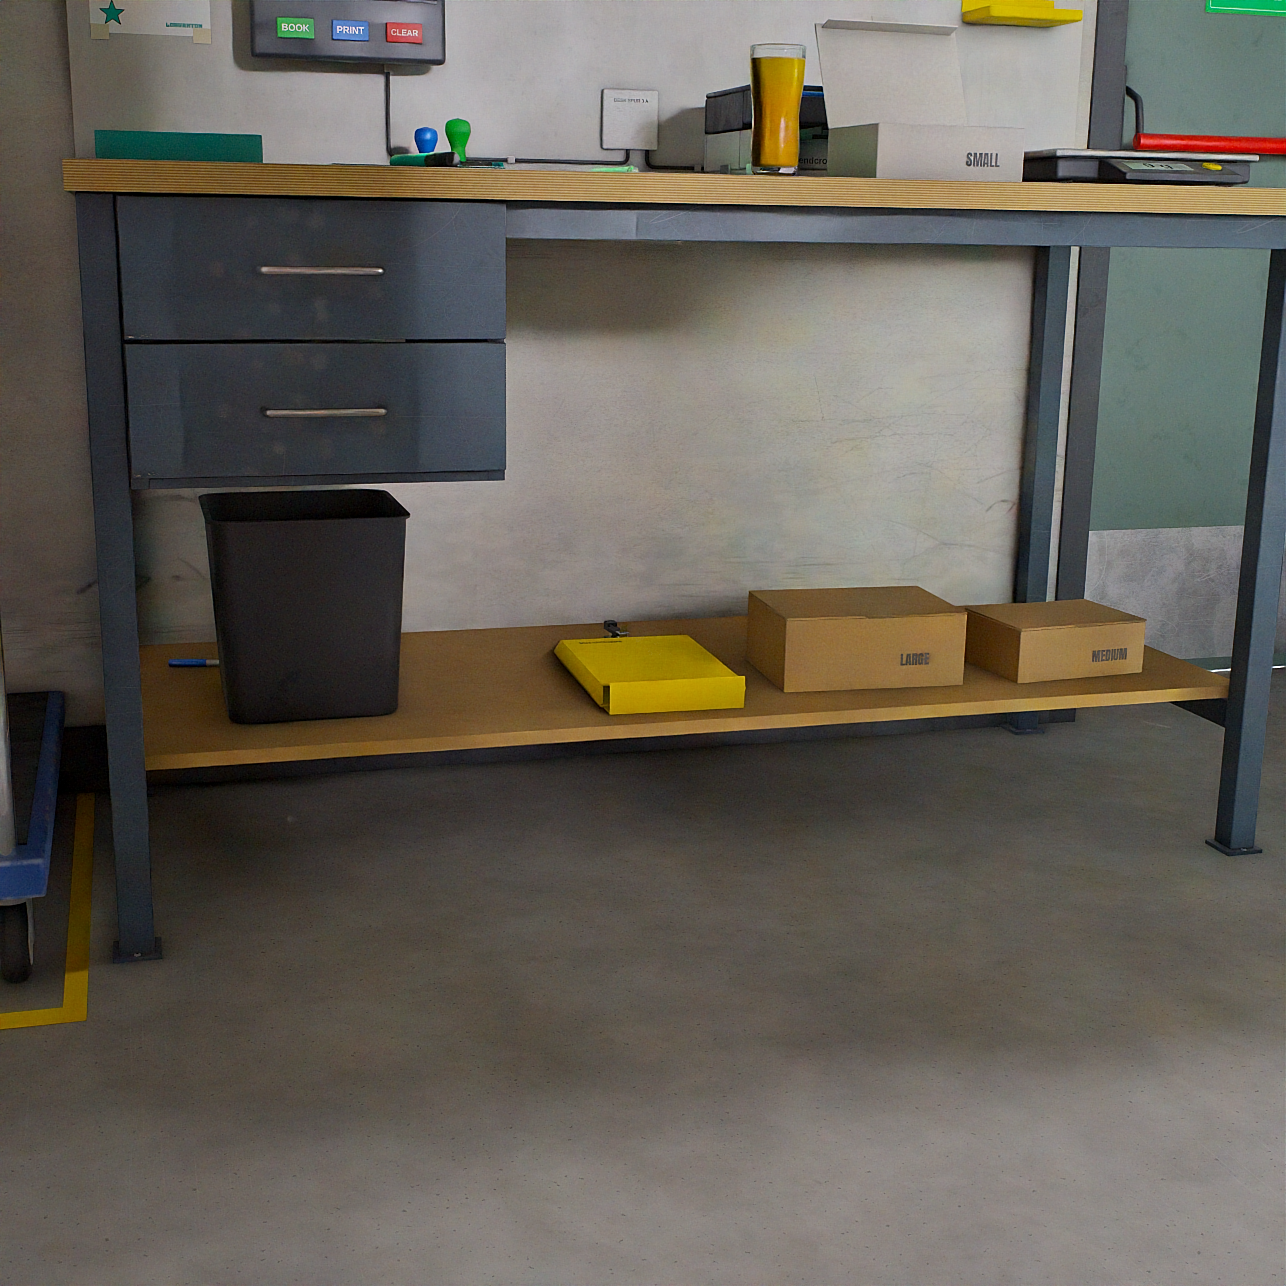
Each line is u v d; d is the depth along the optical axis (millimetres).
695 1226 1513
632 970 2035
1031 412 2923
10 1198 1540
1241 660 2401
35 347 2493
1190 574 3376
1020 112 2805
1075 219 2170
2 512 2531
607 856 2405
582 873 2340
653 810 2599
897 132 2087
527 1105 1717
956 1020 1918
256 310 1903
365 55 2442
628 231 2017
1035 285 2905
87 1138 1643
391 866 2355
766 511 2863
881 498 2915
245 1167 1597
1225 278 3252
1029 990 1997
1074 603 2605
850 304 2822
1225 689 2458
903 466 2913
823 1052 1838
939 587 2983
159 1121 1676
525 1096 1735
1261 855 2448
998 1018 1924
